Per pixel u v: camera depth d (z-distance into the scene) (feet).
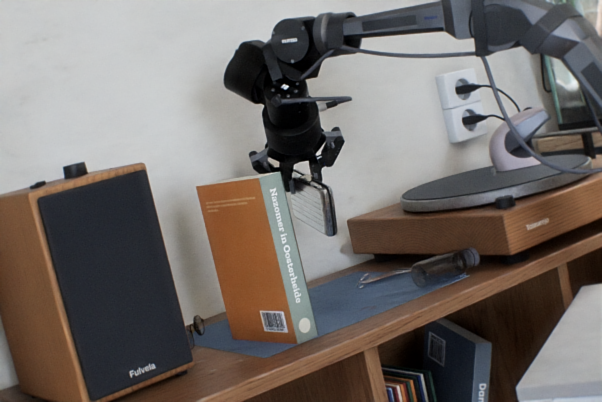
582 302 3.934
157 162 4.788
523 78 6.183
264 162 4.471
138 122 4.739
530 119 4.947
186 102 4.883
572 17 3.411
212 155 4.954
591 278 5.712
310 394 4.183
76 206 3.455
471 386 4.449
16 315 3.736
